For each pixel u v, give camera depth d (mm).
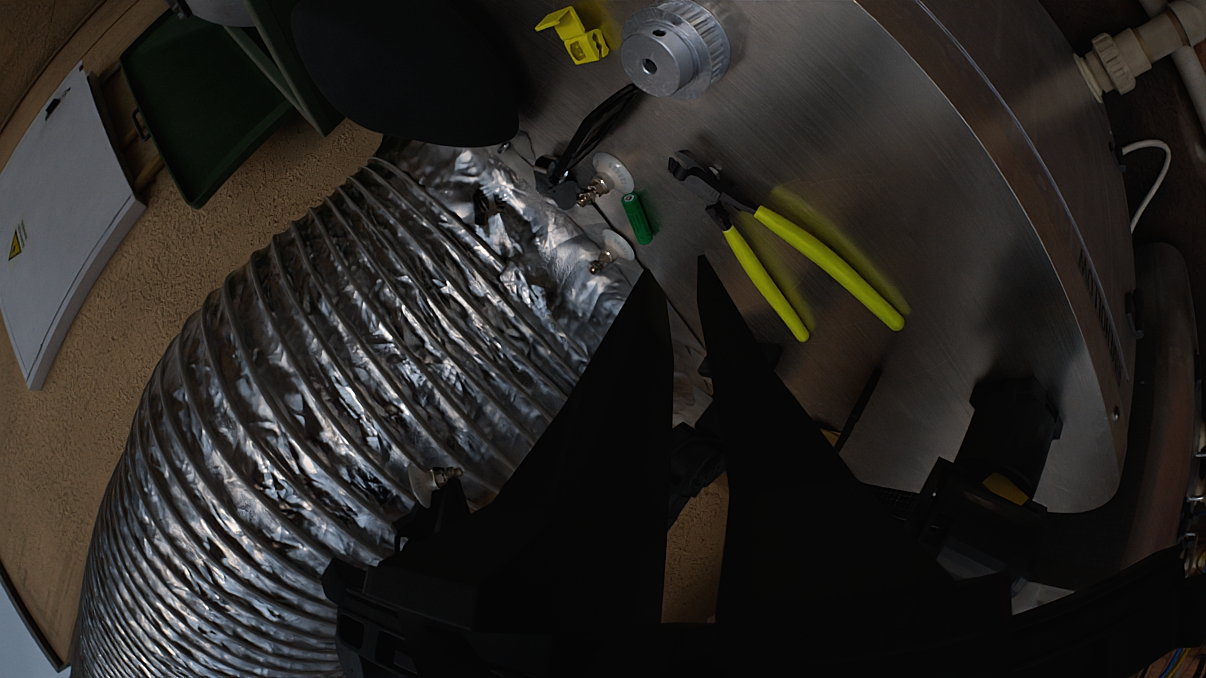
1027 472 156
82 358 740
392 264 490
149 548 326
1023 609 358
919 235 187
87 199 735
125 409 777
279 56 581
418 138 351
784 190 238
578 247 505
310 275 469
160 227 889
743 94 204
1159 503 185
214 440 373
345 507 427
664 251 399
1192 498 205
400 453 457
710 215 283
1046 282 138
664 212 349
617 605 71
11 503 463
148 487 347
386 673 260
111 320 799
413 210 513
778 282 312
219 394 395
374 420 443
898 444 348
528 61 300
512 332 520
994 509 144
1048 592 280
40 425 621
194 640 325
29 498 527
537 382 540
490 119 322
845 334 297
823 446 52
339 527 418
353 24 227
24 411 592
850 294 262
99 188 756
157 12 933
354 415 439
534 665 52
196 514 351
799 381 404
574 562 62
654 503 88
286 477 393
